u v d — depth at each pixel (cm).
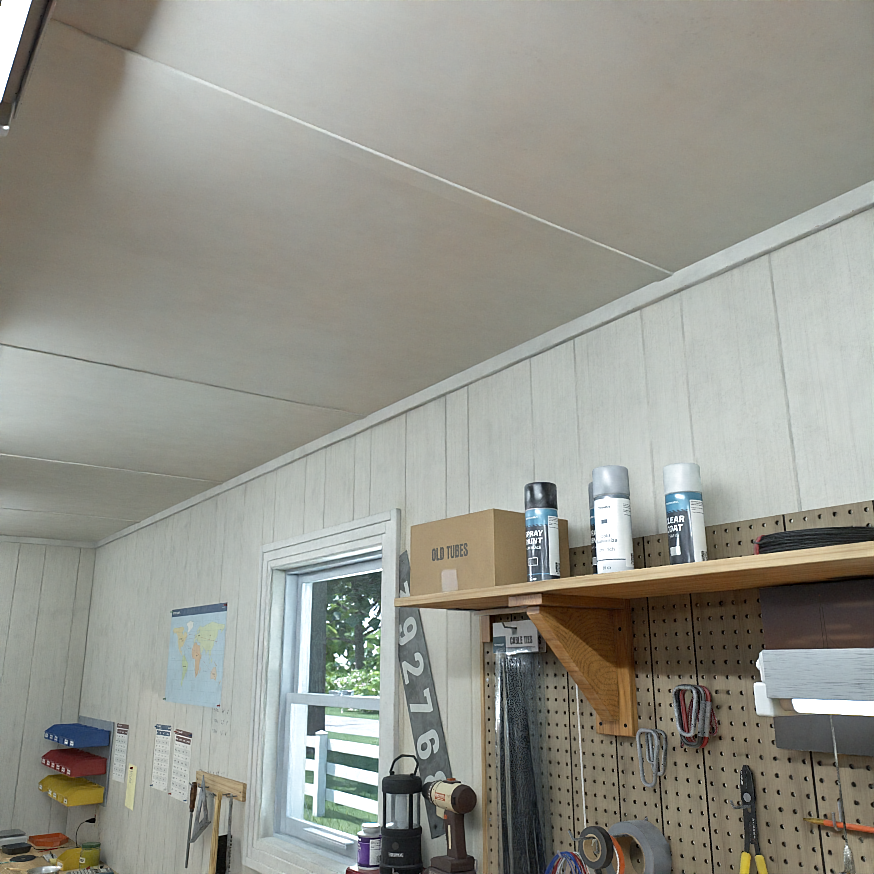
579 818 165.2
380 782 227.5
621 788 157.8
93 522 460.6
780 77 112.4
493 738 189.9
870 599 121.4
